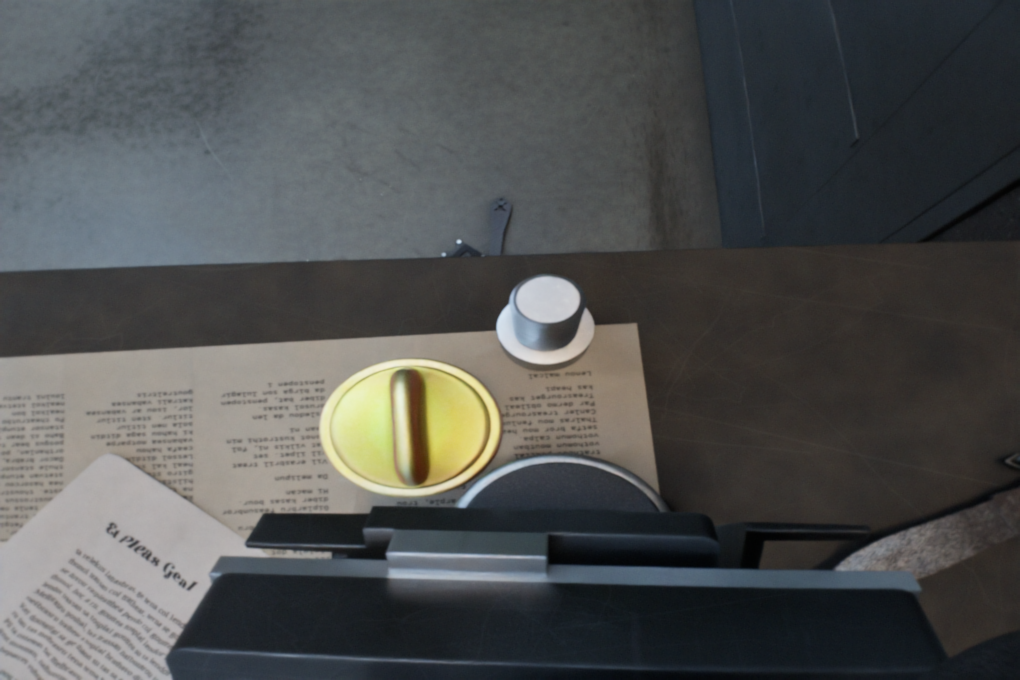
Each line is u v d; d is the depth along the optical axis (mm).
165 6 1372
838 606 115
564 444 281
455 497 278
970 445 275
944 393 280
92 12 1377
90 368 295
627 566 129
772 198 966
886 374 282
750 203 1059
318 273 300
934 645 106
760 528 133
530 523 130
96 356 296
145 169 1301
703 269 294
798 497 274
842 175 748
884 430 278
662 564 129
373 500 279
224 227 1271
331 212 1269
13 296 304
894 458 275
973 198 519
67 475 286
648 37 1314
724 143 1177
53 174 1307
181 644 111
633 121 1281
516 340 269
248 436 286
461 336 291
